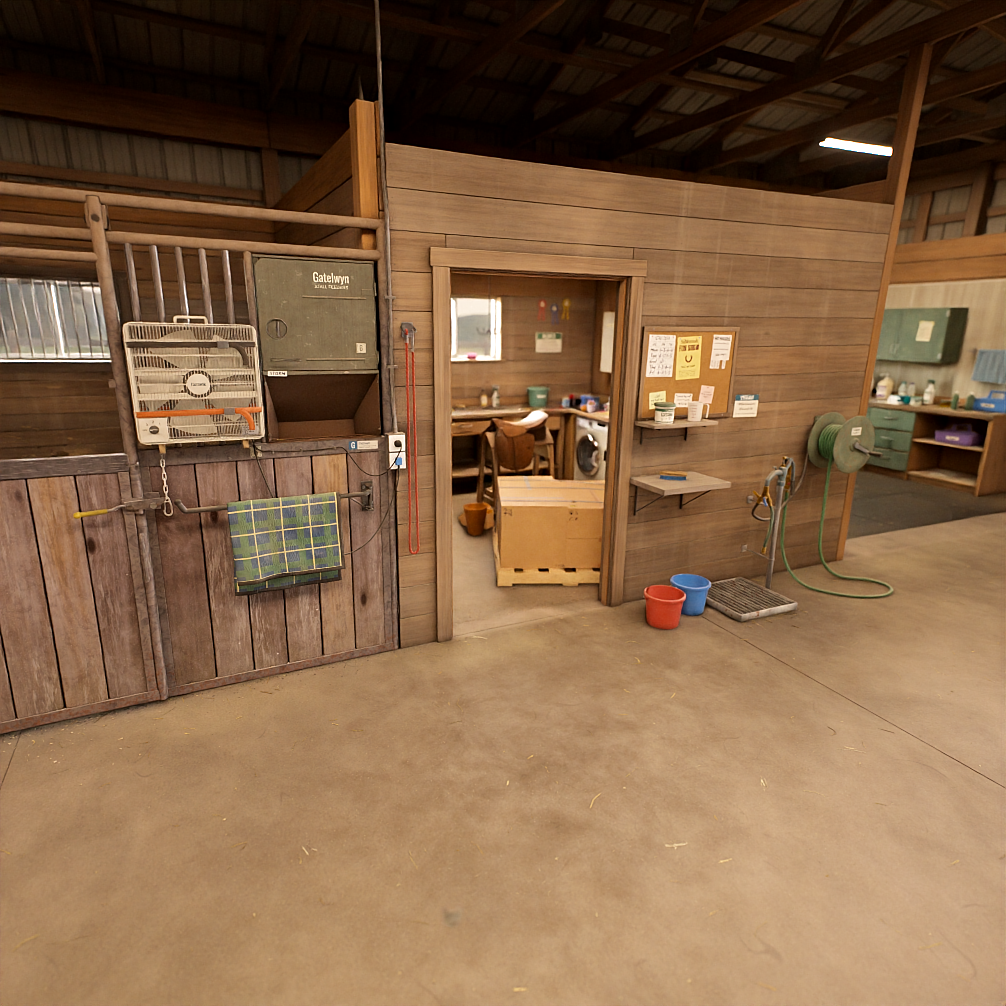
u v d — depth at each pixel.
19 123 5.425
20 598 2.875
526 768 2.807
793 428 4.763
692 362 4.205
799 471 4.899
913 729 3.147
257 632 3.414
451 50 5.874
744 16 4.179
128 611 3.069
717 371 4.314
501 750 2.920
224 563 3.260
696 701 3.325
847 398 4.930
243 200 6.203
